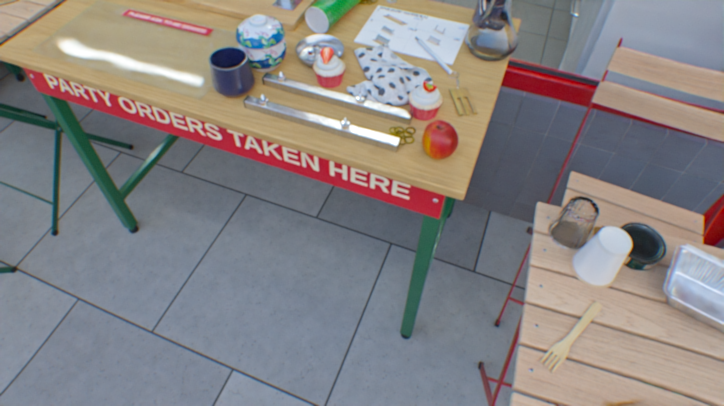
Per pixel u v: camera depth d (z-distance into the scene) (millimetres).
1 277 1636
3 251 1702
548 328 776
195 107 993
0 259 1681
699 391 712
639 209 1256
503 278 1634
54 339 1498
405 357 1466
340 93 990
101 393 1396
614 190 1297
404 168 887
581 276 827
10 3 1409
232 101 1005
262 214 1804
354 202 1839
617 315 788
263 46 993
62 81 1148
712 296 806
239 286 1617
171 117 1079
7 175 1929
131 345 1489
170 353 1474
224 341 1498
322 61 995
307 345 1490
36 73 1168
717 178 1336
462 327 1525
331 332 1515
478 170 1681
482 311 1559
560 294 814
